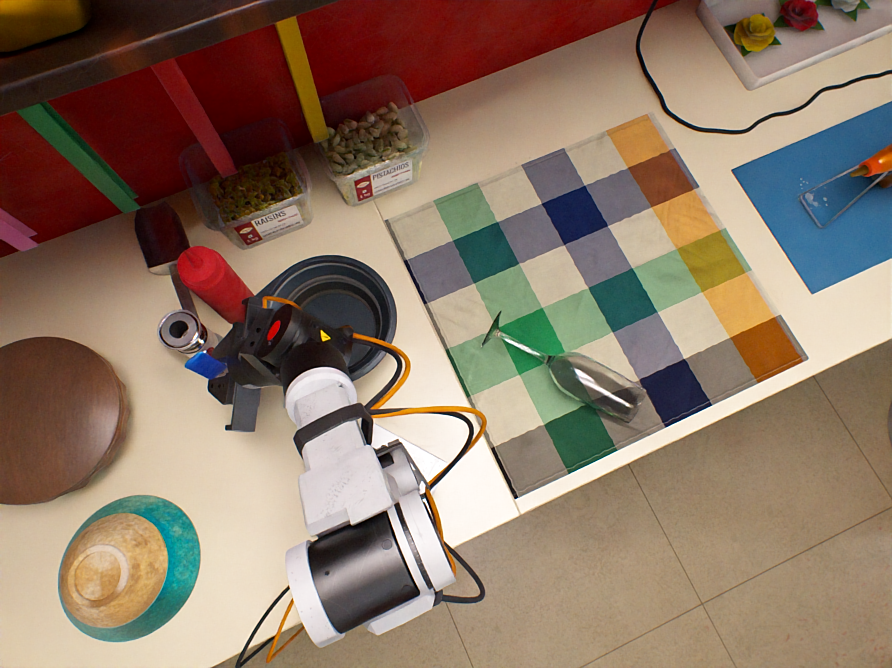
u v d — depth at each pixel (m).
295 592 0.360
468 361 0.851
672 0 1.012
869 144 0.953
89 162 0.691
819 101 0.975
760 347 0.865
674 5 1.020
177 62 0.703
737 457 1.696
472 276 0.886
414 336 0.861
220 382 0.712
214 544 0.783
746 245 0.907
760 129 0.960
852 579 1.618
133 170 0.831
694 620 1.584
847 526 1.653
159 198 0.907
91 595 0.694
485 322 0.867
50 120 0.619
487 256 0.894
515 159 0.939
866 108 0.973
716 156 0.946
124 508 0.763
